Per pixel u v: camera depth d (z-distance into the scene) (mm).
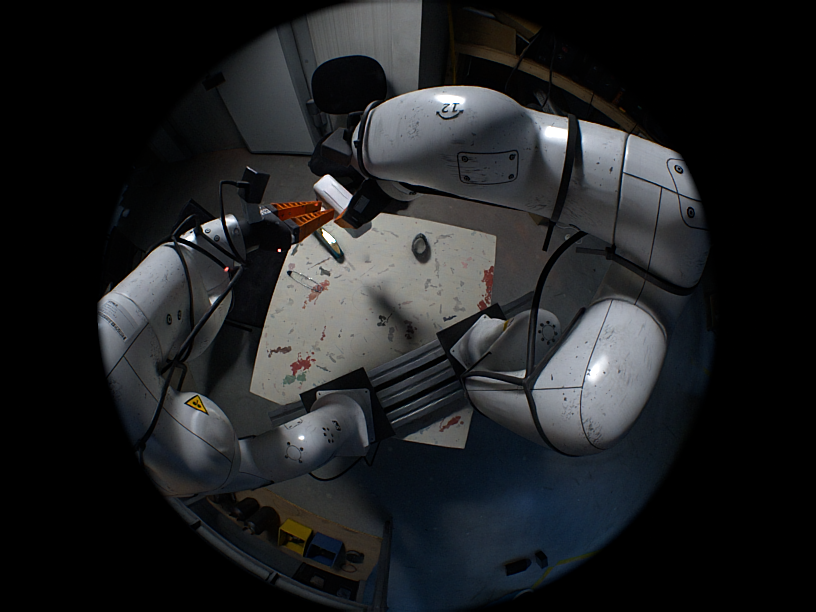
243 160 1721
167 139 1286
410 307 635
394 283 650
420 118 114
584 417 92
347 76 819
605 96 771
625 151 66
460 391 545
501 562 915
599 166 80
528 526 1010
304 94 1052
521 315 330
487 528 1028
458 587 842
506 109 91
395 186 246
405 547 992
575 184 98
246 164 1701
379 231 689
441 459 1168
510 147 101
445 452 1179
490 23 629
